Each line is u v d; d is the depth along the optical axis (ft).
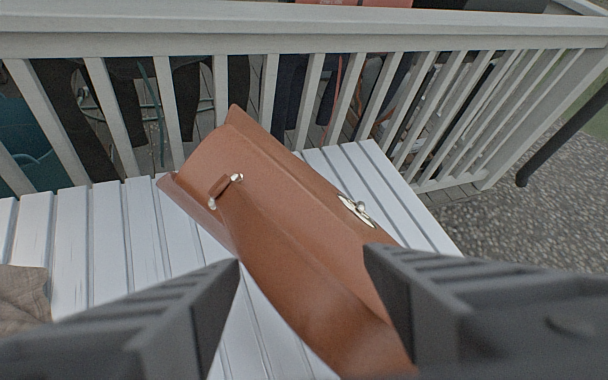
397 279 0.229
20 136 4.269
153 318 0.186
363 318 0.265
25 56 1.841
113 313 0.207
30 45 1.810
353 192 2.071
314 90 2.827
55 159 3.653
